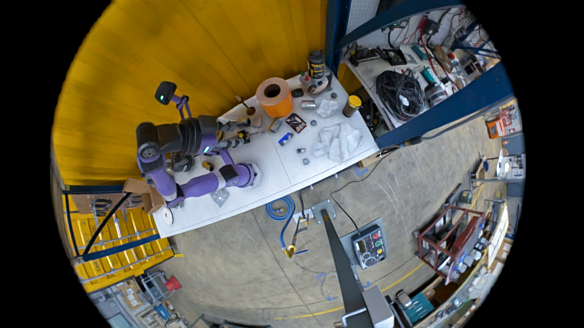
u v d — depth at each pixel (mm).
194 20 219
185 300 1885
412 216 1289
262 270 1591
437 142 1250
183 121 182
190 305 1850
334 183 1522
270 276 1566
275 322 1472
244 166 596
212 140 222
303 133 674
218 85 655
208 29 291
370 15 308
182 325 1557
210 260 1746
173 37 243
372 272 1323
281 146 689
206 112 810
